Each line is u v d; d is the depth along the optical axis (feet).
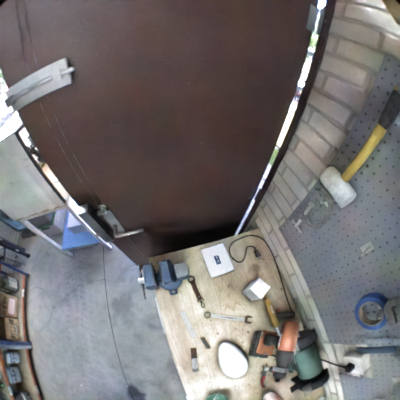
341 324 1.116
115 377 2.719
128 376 2.827
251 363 1.545
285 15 0.588
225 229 3.611
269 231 2.643
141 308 4.201
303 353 1.217
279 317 1.872
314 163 1.461
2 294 2.392
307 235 1.686
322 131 1.226
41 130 0.815
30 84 0.487
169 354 3.440
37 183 2.137
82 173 1.324
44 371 1.994
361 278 0.959
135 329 3.791
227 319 1.939
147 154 1.466
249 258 2.509
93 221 1.741
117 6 0.386
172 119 1.261
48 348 2.652
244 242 2.672
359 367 0.624
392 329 0.487
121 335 3.611
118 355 3.202
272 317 1.875
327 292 1.390
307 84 1.143
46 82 0.539
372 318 0.745
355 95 0.739
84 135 1.054
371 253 0.871
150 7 0.466
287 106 1.440
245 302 2.099
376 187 0.784
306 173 1.609
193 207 2.472
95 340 3.345
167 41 0.715
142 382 2.774
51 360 2.406
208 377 1.430
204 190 2.223
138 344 3.522
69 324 3.442
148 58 0.782
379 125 0.550
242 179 2.301
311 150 1.453
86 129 1.023
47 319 3.298
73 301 3.946
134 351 3.369
